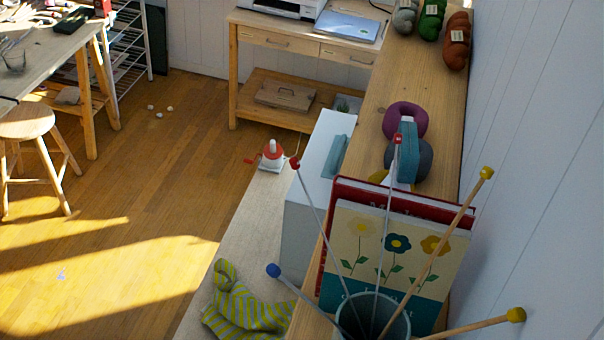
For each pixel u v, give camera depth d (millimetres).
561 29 587
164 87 3632
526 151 609
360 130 1130
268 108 3315
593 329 340
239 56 3630
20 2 2784
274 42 2921
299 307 812
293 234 1565
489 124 885
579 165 434
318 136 1692
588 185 405
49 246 2629
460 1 2750
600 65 441
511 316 472
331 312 807
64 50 2514
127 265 2594
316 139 1680
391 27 1460
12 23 2636
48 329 2323
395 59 1344
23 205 2795
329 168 1589
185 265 2626
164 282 2546
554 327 404
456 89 1275
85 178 2972
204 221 2835
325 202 1492
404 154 729
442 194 1016
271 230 1861
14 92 2260
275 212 1922
